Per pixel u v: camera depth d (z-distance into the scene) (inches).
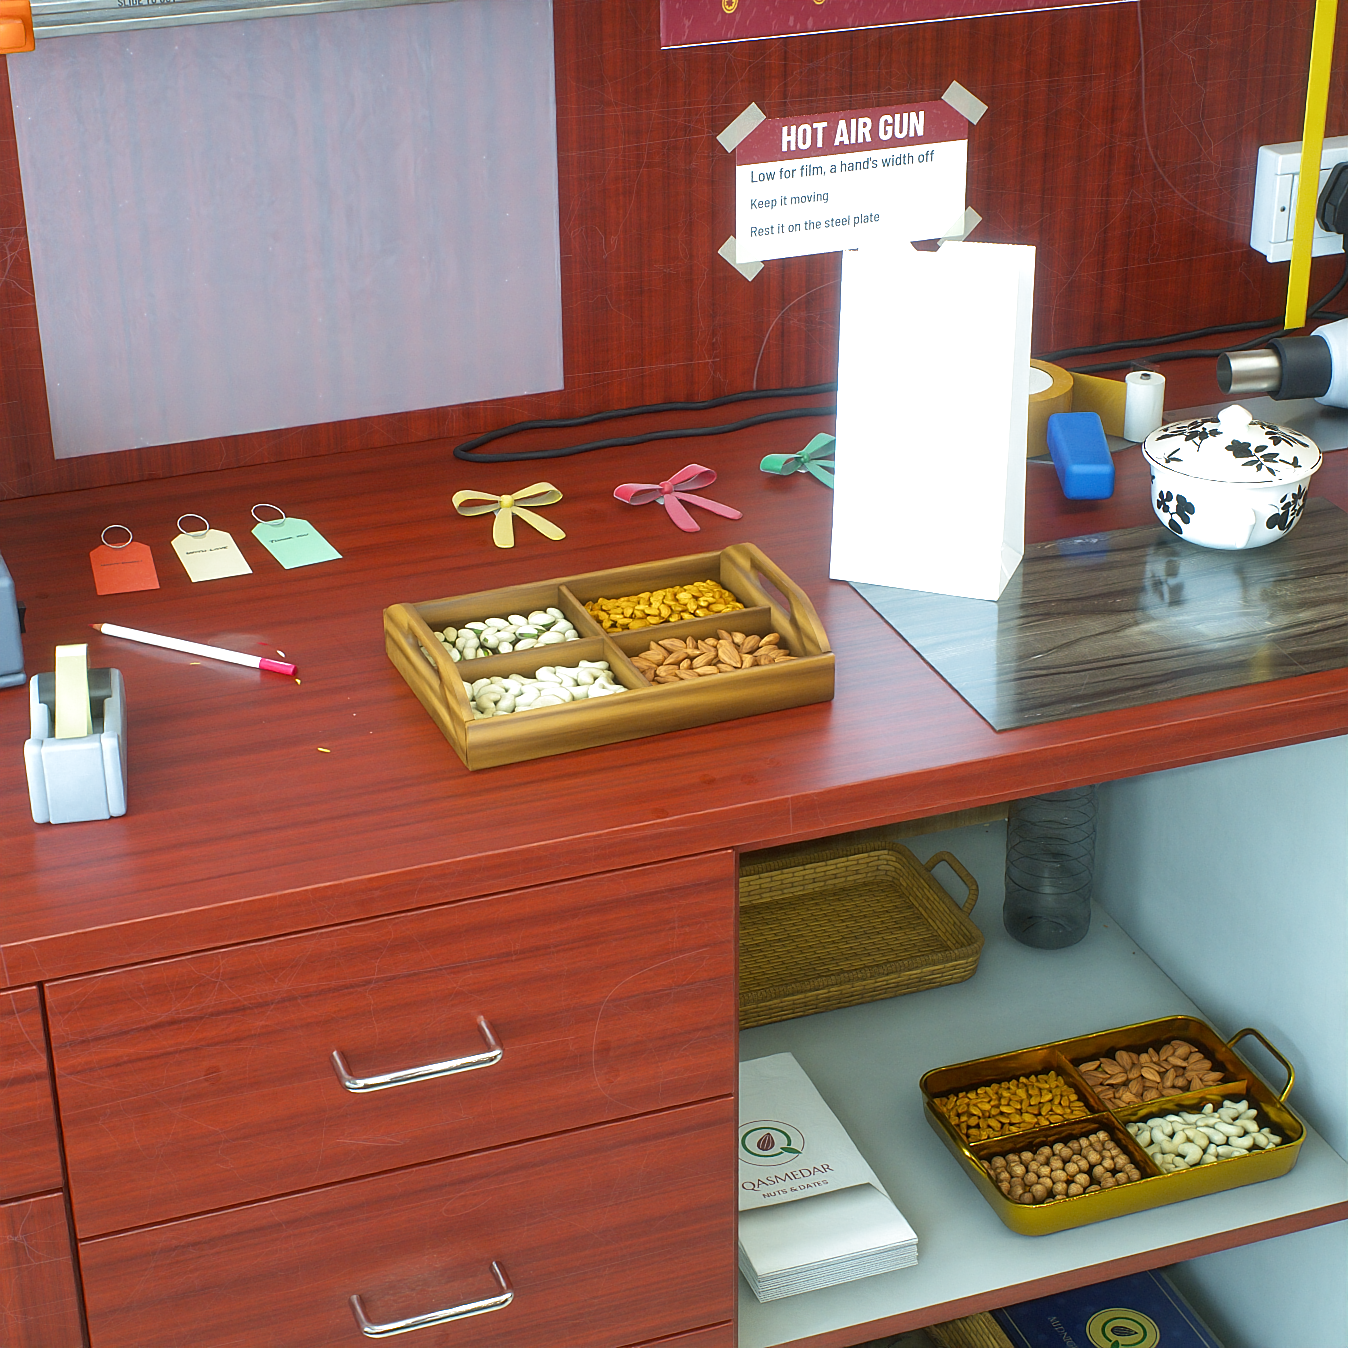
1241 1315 95.46
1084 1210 83.61
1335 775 83.79
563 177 88.45
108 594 80.45
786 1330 80.06
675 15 81.81
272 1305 70.76
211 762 71.36
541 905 68.37
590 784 70.15
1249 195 97.64
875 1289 81.64
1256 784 88.41
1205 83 95.10
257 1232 69.62
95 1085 66.15
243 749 71.97
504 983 68.99
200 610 79.44
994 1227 84.17
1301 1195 85.44
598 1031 70.63
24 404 85.51
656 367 92.47
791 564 81.89
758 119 89.89
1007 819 106.07
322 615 79.08
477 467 88.71
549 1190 72.28
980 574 79.24
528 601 77.62
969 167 93.33
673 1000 71.04
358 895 66.42
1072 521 84.50
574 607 76.70
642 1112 72.28
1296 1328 91.88
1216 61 94.88
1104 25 92.81
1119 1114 87.46
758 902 100.49
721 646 75.18
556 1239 73.07
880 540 79.92
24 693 74.91
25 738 72.62
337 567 81.98
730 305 92.44
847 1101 89.98
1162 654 76.23
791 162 90.96
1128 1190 83.83
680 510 85.17
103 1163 67.16
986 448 77.74
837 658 76.35
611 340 91.47
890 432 78.58
